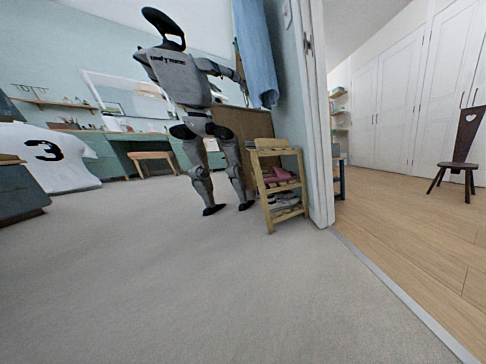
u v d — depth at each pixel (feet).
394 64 6.698
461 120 4.527
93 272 2.080
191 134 3.141
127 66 7.305
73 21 6.453
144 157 7.202
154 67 2.636
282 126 3.692
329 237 2.543
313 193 2.709
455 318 1.401
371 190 5.003
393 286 1.671
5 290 1.913
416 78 6.049
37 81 6.231
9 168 3.488
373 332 1.299
